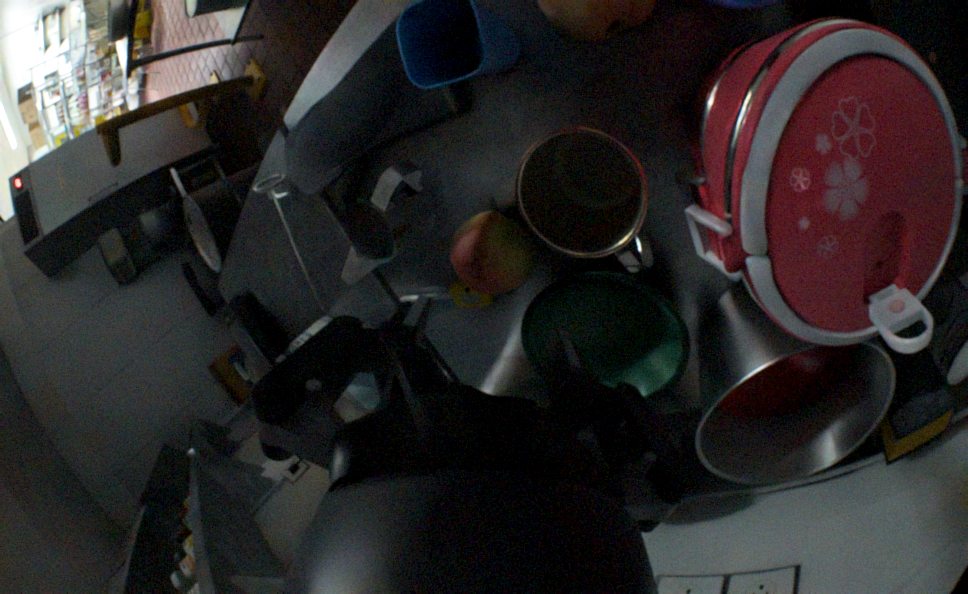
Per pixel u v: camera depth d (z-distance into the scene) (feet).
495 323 1.432
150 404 5.642
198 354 7.130
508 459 0.259
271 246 2.147
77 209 3.920
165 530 1.899
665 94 0.698
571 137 0.889
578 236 0.819
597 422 0.404
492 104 0.954
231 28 4.073
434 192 1.235
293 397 0.260
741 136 0.313
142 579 0.902
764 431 0.809
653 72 0.683
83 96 6.155
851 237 0.232
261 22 4.658
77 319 4.550
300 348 0.326
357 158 1.243
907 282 0.178
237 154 7.245
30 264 3.474
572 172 0.939
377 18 0.947
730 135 0.339
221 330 7.838
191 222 4.886
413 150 1.181
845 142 0.197
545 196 0.885
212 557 0.922
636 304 1.008
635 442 0.320
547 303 1.091
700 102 0.543
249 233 2.258
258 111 5.984
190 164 6.806
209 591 0.640
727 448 0.812
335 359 0.341
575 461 0.267
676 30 0.590
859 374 0.504
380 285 1.707
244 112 6.251
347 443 0.235
